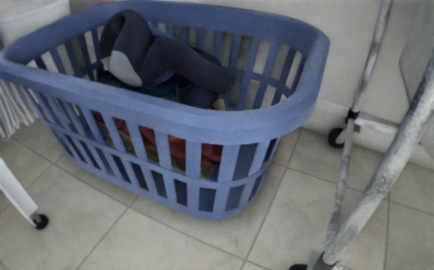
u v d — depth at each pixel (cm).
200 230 45.2
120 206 48.2
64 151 53.3
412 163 58.0
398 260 39.6
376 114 57.4
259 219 47.1
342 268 30.6
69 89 29.0
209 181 35.5
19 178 51.6
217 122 24.3
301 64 49.0
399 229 44.4
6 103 55.1
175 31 68.1
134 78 35.6
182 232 44.8
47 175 52.8
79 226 44.2
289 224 46.3
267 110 25.4
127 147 53.0
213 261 40.9
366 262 39.9
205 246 42.9
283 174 55.4
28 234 41.7
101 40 38.0
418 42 29.2
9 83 55.2
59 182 51.6
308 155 59.8
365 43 49.7
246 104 71.0
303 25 48.0
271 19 51.5
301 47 48.8
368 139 60.7
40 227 42.4
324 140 63.8
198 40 60.0
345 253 41.5
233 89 69.9
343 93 58.4
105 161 56.2
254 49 56.0
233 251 42.3
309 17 51.9
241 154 59.0
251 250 42.5
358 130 55.6
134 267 39.4
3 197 47.2
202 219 46.9
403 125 17.0
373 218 46.7
